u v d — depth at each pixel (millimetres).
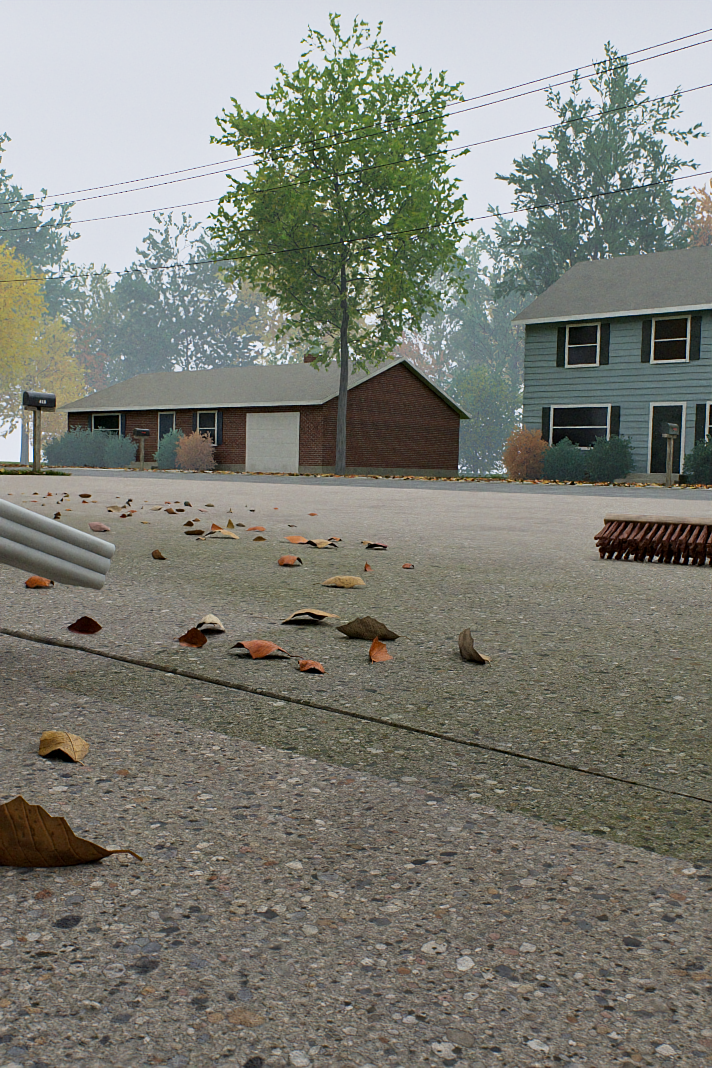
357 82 29025
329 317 29854
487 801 623
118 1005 376
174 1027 362
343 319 31328
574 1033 365
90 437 42973
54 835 503
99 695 881
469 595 1664
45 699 857
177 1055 345
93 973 399
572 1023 372
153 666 1024
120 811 586
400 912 461
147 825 564
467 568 2130
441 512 5017
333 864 515
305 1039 357
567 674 1026
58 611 1370
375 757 713
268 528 3348
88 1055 344
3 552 964
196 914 454
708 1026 372
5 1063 338
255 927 443
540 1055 351
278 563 2091
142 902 465
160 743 731
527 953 425
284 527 3426
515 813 603
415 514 4710
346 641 1190
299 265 29244
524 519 4479
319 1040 356
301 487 10577
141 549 2399
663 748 755
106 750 710
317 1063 343
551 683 980
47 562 1001
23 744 719
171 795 617
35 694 875
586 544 2961
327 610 1446
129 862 511
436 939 436
